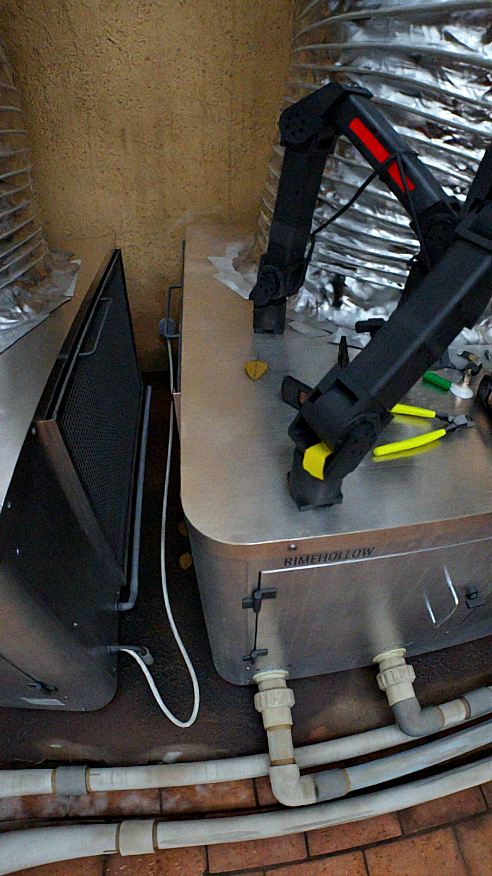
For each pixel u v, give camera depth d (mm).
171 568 1120
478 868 617
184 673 917
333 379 417
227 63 981
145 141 1129
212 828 628
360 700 877
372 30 477
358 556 503
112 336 1120
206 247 1103
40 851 580
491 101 471
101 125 1061
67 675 646
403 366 381
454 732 806
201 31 907
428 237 461
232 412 596
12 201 717
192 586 1085
